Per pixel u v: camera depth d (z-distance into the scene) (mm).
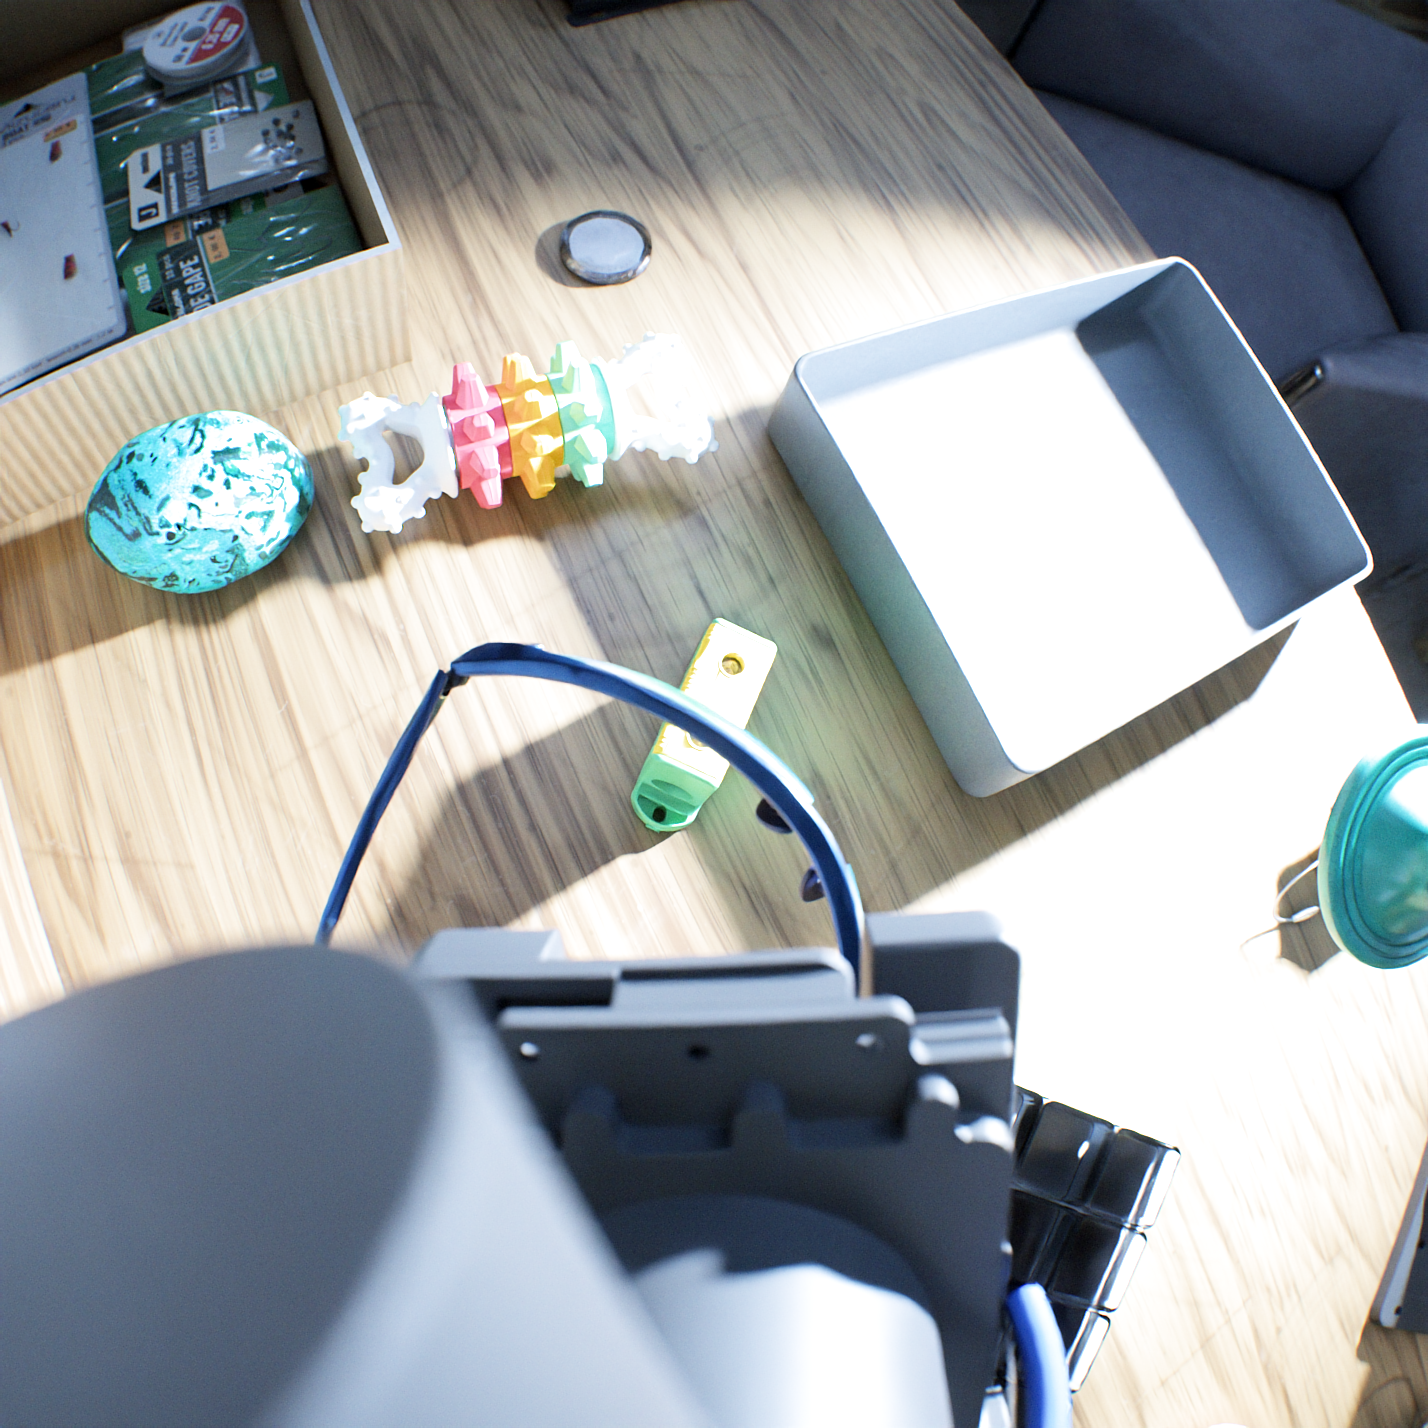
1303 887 484
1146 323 559
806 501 482
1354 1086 461
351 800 410
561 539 457
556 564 454
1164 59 1069
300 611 426
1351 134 1115
